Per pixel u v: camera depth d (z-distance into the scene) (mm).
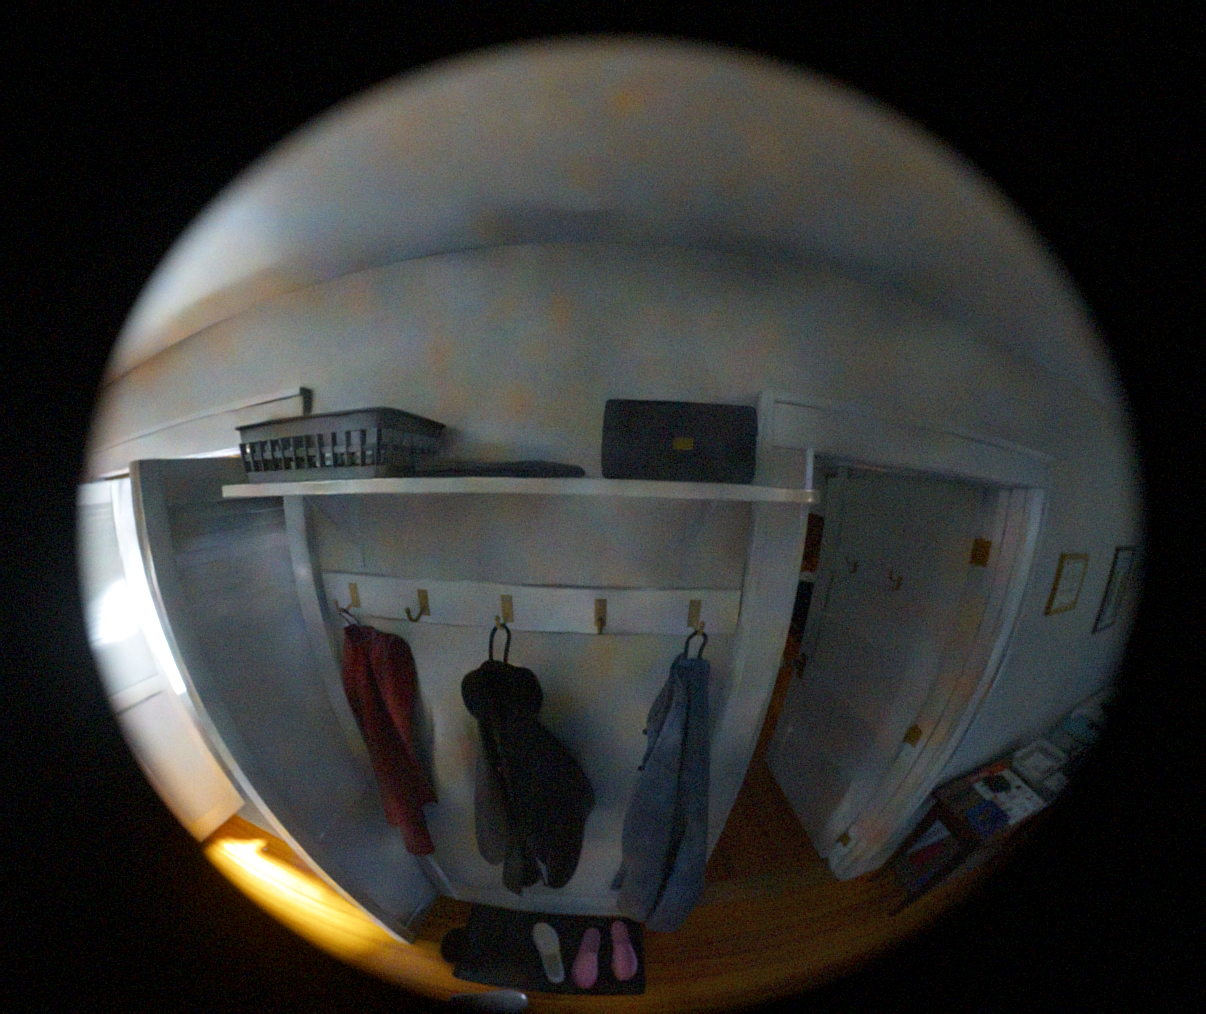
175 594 318
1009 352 497
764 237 421
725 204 357
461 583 580
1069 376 476
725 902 915
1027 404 523
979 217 211
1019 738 787
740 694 632
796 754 1525
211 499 391
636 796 497
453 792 720
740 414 410
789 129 197
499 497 568
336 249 386
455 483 346
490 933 712
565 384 532
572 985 549
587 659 630
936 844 751
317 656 615
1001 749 788
